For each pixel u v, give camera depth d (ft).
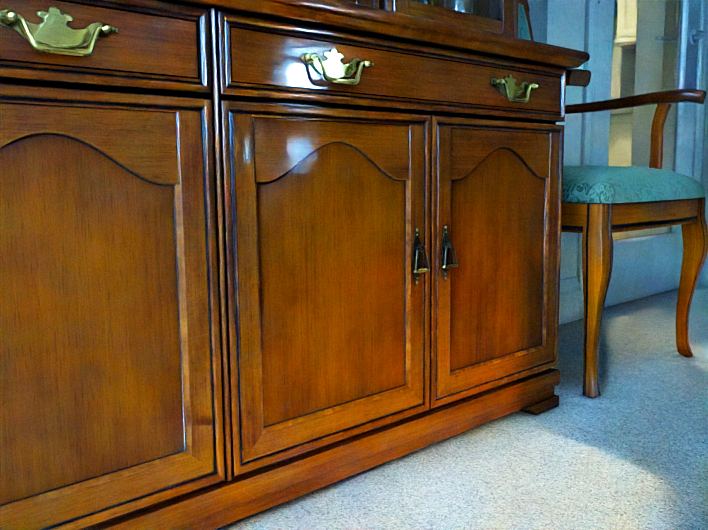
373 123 3.443
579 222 4.962
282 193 3.130
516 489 3.600
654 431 4.384
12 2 2.303
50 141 2.443
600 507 3.398
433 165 3.748
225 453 3.032
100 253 2.599
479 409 4.252
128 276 2.680
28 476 2.497
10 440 2.445
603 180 4.938
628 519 3.278
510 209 4.289
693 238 5.940
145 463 2.791
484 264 4.165
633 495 3.521
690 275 5.987
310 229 3.255
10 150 2.360
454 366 4.062
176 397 2.866
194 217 2.821
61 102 2.440
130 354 2.715
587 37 7.379
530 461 3.947
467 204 4.007
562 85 4.515
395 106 3.517
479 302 4.166
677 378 5.501
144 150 2.658
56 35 2.398
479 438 4.297
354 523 3.265
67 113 2.456
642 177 5.188
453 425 4.138
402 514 3.347
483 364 4.223
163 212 2.753
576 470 3.822
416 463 3.935
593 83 7.538
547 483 3.666
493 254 4.215
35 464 2.510
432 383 3.906
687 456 3.995
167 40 2.677
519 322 4.464
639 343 6.633
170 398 2.848
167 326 2.810
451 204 3.913
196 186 2.815
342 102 3.283
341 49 3.255
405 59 3.540
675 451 4.068
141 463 2.785
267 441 3.172
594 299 4.922
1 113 2.314
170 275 2.798
